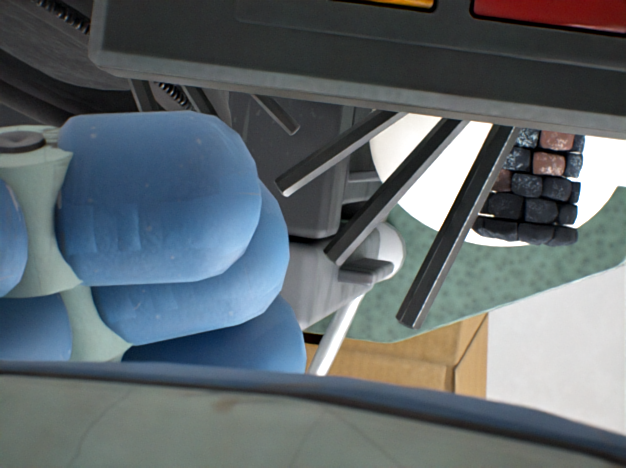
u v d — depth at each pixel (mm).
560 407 2475
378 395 65
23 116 587
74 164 118
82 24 325
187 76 180
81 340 135
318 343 978
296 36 177
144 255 119
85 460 65
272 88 185
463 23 178
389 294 938
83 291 133
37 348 130
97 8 177
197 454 63
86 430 66
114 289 133
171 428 65
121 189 117
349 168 608
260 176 573
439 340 1228
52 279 119
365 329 941
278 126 572
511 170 409
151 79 206
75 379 71
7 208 115
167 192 118
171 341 143
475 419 62
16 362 75
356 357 1239
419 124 495
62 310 132
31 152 118
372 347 1237
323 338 928
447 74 179
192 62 177
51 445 67
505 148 304
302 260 572
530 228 401
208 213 118
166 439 65
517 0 179
